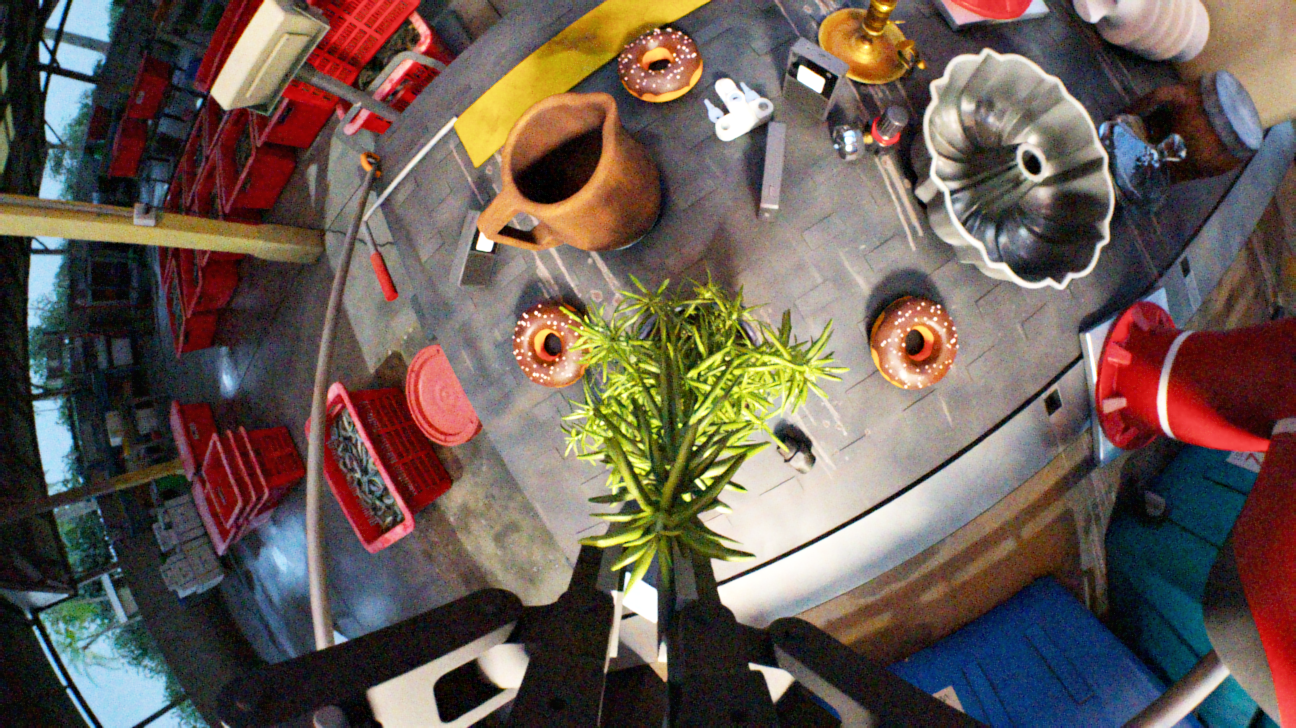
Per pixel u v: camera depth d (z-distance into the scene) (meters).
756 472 0.447
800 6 0.379
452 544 1.500
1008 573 0.374
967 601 0.391
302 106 1.310
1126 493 0.316
